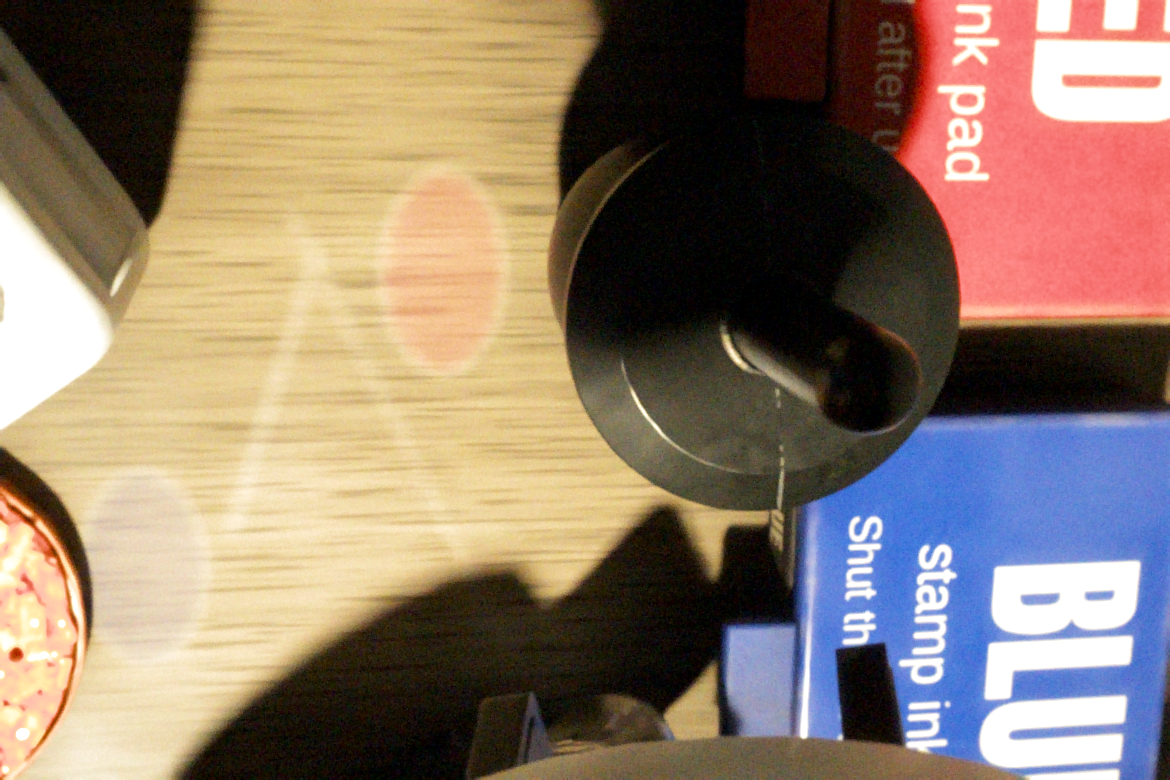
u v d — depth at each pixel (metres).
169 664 0.275
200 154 0.257
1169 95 0.262
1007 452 0.271
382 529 0.277
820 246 0.203
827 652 0.273
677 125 0.270
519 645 0.286
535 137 0.266
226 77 0.256
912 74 0.254
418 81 0.261
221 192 0.259
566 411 0.278
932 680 0.278
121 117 0.254
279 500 0.272
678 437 0.206
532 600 0.284
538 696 0.289
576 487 0.281
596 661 0.289
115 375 0.263
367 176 0.263
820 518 0.268
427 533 0.278
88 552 0.268
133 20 0.251
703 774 0.102
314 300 0.266
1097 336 0.292
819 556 0.269
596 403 0.205
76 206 0.205
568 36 0.264
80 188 0.218
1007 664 0.280
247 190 0.260
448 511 0.278
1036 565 0.277
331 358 0.268
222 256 0.262
